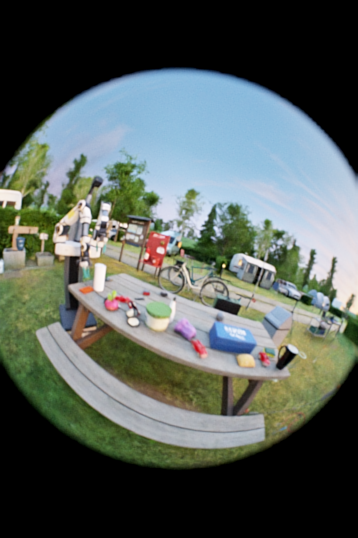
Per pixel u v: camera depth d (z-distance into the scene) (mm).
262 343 650
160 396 662
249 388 399
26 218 1199
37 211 1521
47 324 764
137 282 1216
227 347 544
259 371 393
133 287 1067
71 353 437
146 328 603
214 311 1054
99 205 44169
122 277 1210
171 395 696
